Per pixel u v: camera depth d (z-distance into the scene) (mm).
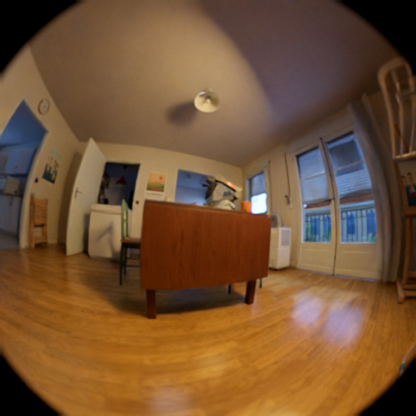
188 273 689
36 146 1489
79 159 2200
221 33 596
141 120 1992
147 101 1575
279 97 1380
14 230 901
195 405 147
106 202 4407
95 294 737
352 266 1074
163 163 3024
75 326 342
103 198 4222
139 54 762
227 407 139
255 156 3169
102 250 1665
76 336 285
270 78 1106
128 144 2705
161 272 637
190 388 222
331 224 1473
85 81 844
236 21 430
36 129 1130
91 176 1967
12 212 892
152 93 1434
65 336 242
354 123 1002
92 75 807
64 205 2007
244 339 525
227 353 427
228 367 337
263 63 910
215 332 597
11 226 856
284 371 261
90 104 1299
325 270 1435
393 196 648
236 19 405
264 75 1082
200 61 980
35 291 365
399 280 387
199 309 858
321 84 905
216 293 1164
